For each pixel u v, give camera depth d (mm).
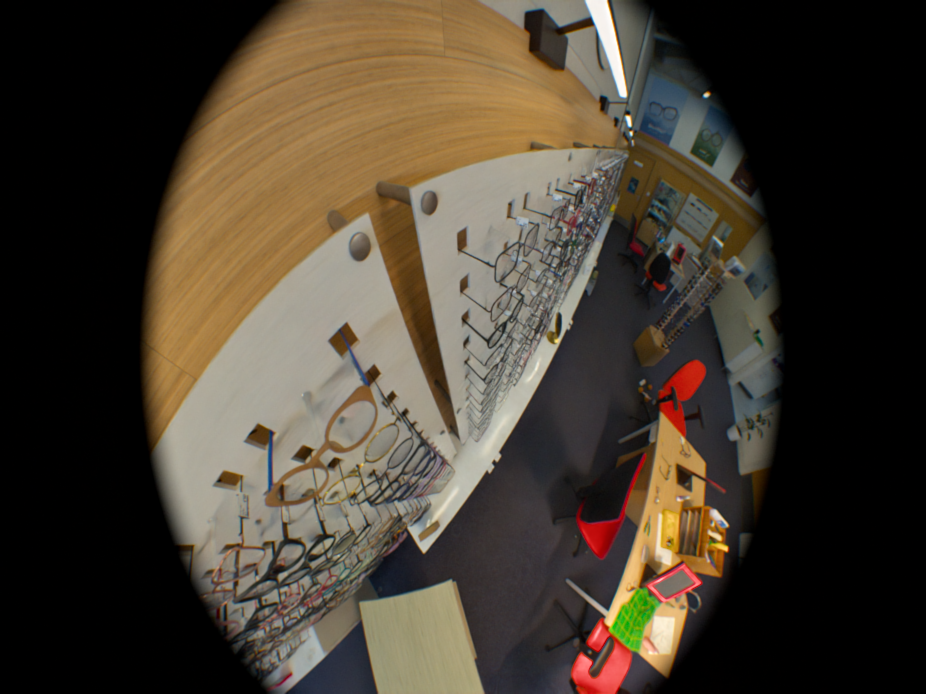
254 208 97
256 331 80
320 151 123
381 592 1187
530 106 296
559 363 2287
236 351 71
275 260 136
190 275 64
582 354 2328
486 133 268
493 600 1162
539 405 2044
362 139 149
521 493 1619
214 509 69
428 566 1334
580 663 543
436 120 197
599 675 460
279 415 116
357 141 146
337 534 300
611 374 2141
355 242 113
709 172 1741
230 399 74
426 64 140
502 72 207
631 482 716
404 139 184
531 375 1206
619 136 1391
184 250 53
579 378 2161
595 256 1912
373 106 135
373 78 117
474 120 236
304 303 105
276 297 85
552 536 1383
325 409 160
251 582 121
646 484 990
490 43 162
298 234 146
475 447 1013
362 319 156
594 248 2008
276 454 123
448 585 790
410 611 708
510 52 188
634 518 1223
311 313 112
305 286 100
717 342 2188
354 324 151
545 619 1014
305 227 149
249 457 97
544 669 776
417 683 488
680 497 743
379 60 109
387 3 75
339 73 93
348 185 166
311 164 123
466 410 636
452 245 205
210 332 94
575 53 286
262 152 81
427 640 626
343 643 878
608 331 2497
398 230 254
